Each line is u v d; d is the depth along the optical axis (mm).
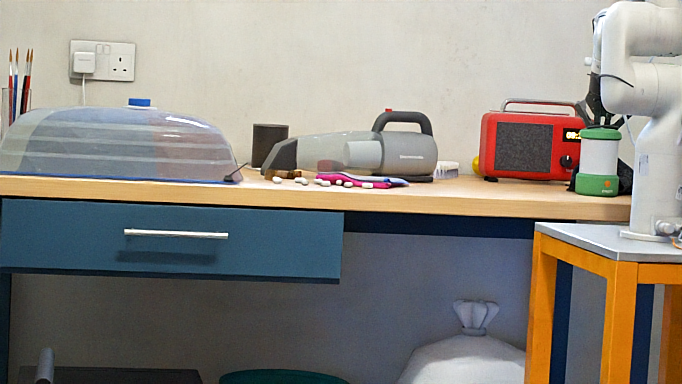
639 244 2625
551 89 3625
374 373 3617
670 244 2655
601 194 3141
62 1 3421
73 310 3487
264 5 3496
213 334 3545
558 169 3411
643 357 3087
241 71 3501
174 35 3469
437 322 3631
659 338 3727
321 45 3526
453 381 3181
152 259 2867
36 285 3468
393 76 3560
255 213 2891
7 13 3404
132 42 3455
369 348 3610
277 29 3506
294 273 2914
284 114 3526
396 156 3221
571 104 3442
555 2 3608
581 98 3640
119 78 3449
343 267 3582
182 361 3539
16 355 3475
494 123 3377
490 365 3205
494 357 3228
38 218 2825
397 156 3222
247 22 3493
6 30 3407
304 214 2906
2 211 2813
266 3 3496
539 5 3602
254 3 3492
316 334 3586
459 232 3537
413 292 3615
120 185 2843
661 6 2692
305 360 3587
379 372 3619
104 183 2838
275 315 3565
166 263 2872
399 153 3223
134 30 3453
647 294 3076
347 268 3583
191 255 2878
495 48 3594
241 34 3493
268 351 3570
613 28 2678
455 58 3580
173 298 3523
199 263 2882
